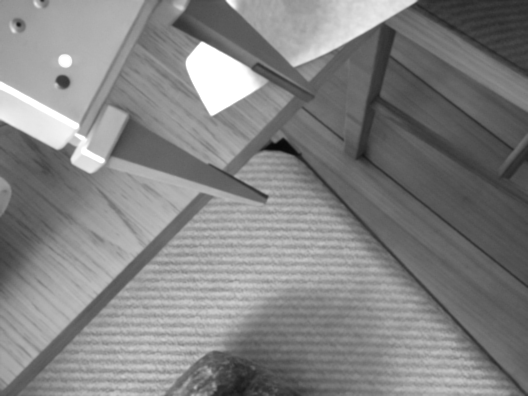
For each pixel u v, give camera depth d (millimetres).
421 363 959
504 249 1472
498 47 1079
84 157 488
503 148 1524
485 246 1474
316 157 1521
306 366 959
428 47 1144
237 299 980
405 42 1582
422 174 1511
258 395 876
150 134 498
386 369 957
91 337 970
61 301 674
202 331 970
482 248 1473
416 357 961
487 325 1436
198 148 709
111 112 489
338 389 952
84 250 685
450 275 1460
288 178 1023
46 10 476
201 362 911
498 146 1525
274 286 984
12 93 467
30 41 471
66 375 958
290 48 725
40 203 696
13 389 668
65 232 689
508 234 1480
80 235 689
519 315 1441
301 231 1002
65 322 669
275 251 995
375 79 1293
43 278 679
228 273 988
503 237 1478
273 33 718
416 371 956
